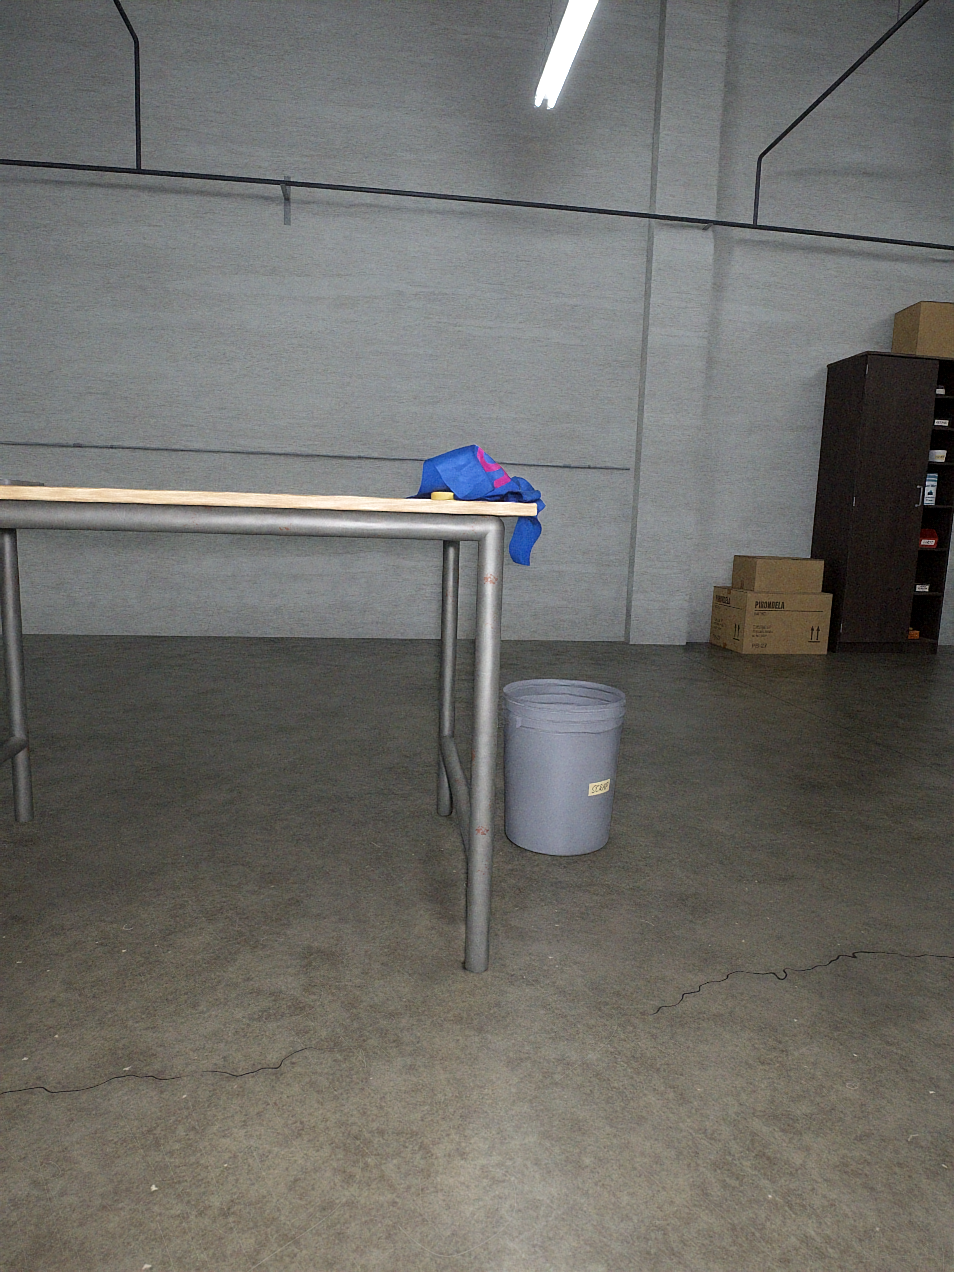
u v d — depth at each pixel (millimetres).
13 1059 1035
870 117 4849
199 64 4295
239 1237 789
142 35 4232
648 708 3248
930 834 1950
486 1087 1021
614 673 4012
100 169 4129
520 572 5013
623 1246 794
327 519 1136
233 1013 1156
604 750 1734
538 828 1757
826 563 5069
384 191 4342
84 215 4340
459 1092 1010
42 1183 842
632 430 4964
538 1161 902
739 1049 1112
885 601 4915
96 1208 814
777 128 4783
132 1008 1157
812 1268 773
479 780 1234
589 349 4845
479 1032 1134
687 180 4645
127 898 1492
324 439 4716
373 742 2616
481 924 1272
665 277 4720
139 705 3008
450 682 1926
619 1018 1177
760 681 3923
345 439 4733
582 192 4688
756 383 5025
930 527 5094
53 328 4412
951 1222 828
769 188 4836
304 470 4729
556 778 1719
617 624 5158
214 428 4619
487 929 1282
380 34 4396
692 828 1947
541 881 1629
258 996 1201
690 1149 926
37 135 4241
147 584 4710
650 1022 1169
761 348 4993
